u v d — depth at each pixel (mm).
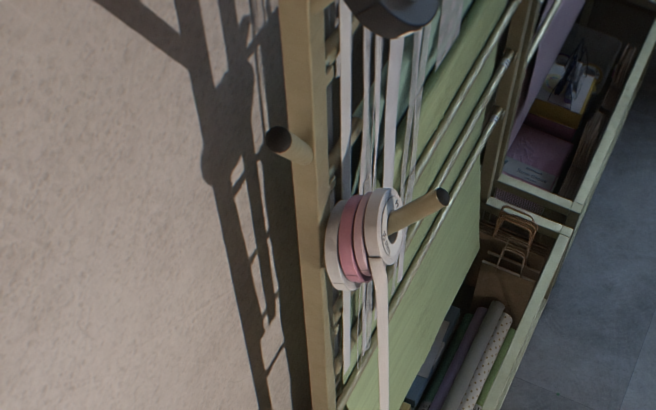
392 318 1499
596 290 2218
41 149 648
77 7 624
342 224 856
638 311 2204
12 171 627
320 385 1169
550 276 1856
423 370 1920
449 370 1923
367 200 859
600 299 2207
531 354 2108
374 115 899
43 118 637
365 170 1012
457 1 1028
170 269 926
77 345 807
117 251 809
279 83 1003
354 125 882
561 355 2117
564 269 2236
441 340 1961
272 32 935
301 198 834
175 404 1085
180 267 947
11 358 716
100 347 849
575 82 2194
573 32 2483
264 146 1033
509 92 1639
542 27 1790
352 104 1274
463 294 2163
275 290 1274
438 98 1136
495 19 1333
